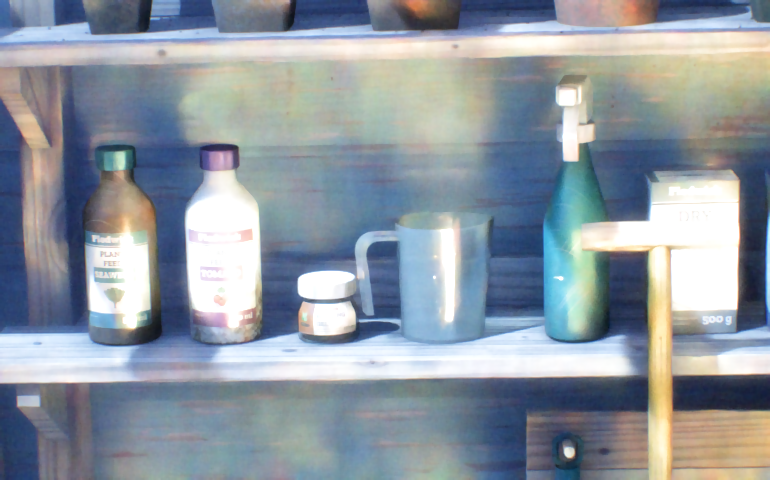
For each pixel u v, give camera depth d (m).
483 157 2.284
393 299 2.277
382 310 2.271
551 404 2.332
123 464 2.367
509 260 2.263
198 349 2.142
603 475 2.234
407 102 2.270
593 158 2.278
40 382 2.112
